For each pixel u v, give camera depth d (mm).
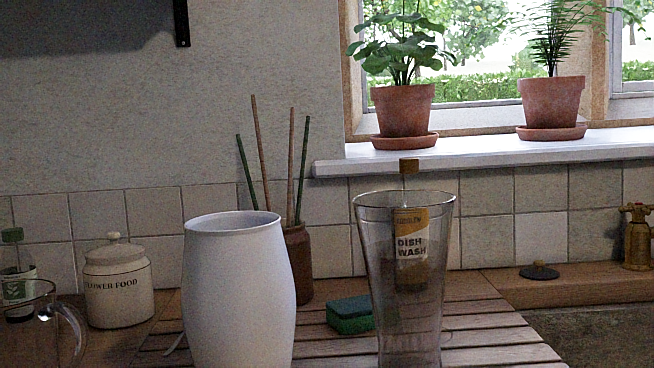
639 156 1146
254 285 717
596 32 1444
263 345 730
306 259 1047
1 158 1142
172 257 1168
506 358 812
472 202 1172
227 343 719
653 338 1080
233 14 1119
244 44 1127
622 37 1538
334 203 1164
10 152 1141
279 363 753
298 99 1145
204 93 1137
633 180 1176
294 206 1164
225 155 1155
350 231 1174
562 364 787
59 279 1167
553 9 1204
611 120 1474
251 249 718
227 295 711
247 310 715
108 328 987
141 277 1001
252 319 717
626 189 1178
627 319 1073
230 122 1147
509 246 1187
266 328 727
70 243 1158
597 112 1471
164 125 1143
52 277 1166
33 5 1105
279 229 756
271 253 734
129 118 1139
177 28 1114
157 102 1137
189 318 736
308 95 1144
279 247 748
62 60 1121
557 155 1140
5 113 1131
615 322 1073
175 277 1174
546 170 1168
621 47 1540
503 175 1166
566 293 1084
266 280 725
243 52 1129
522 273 1137
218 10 1117
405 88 1224
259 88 1139
